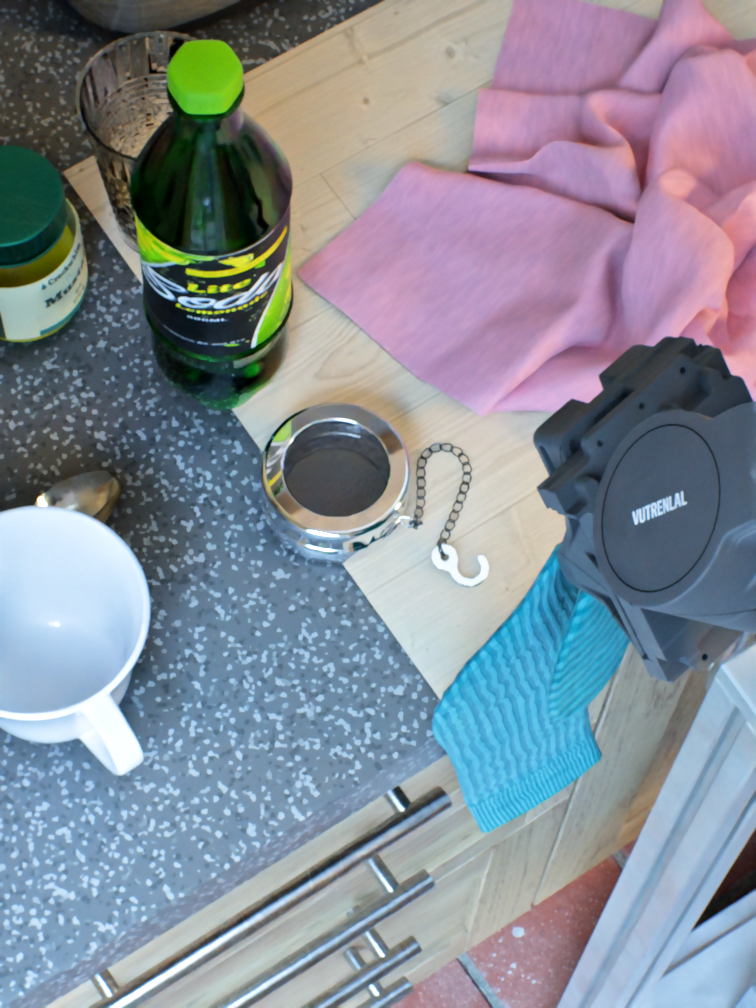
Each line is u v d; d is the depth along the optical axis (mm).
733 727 1074
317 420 1001
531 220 1072
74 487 1013
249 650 990
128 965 1155
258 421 1034
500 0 1134
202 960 1045
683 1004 1695
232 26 1125
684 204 1024
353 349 1050
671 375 762
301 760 970
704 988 1700
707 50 1095
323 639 993
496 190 1075
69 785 963
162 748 971
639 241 1023
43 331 1033
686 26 1097
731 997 1698
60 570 955
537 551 1012
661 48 1096
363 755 972
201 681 984
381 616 997
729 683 1030
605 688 1279
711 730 1081
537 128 1094
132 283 1063
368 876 1309
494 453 1031
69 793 961
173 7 1090
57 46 1117
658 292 1018
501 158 1077
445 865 1410
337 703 981
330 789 965
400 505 988
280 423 1034
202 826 957
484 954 1859
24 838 952
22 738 947
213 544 1010
